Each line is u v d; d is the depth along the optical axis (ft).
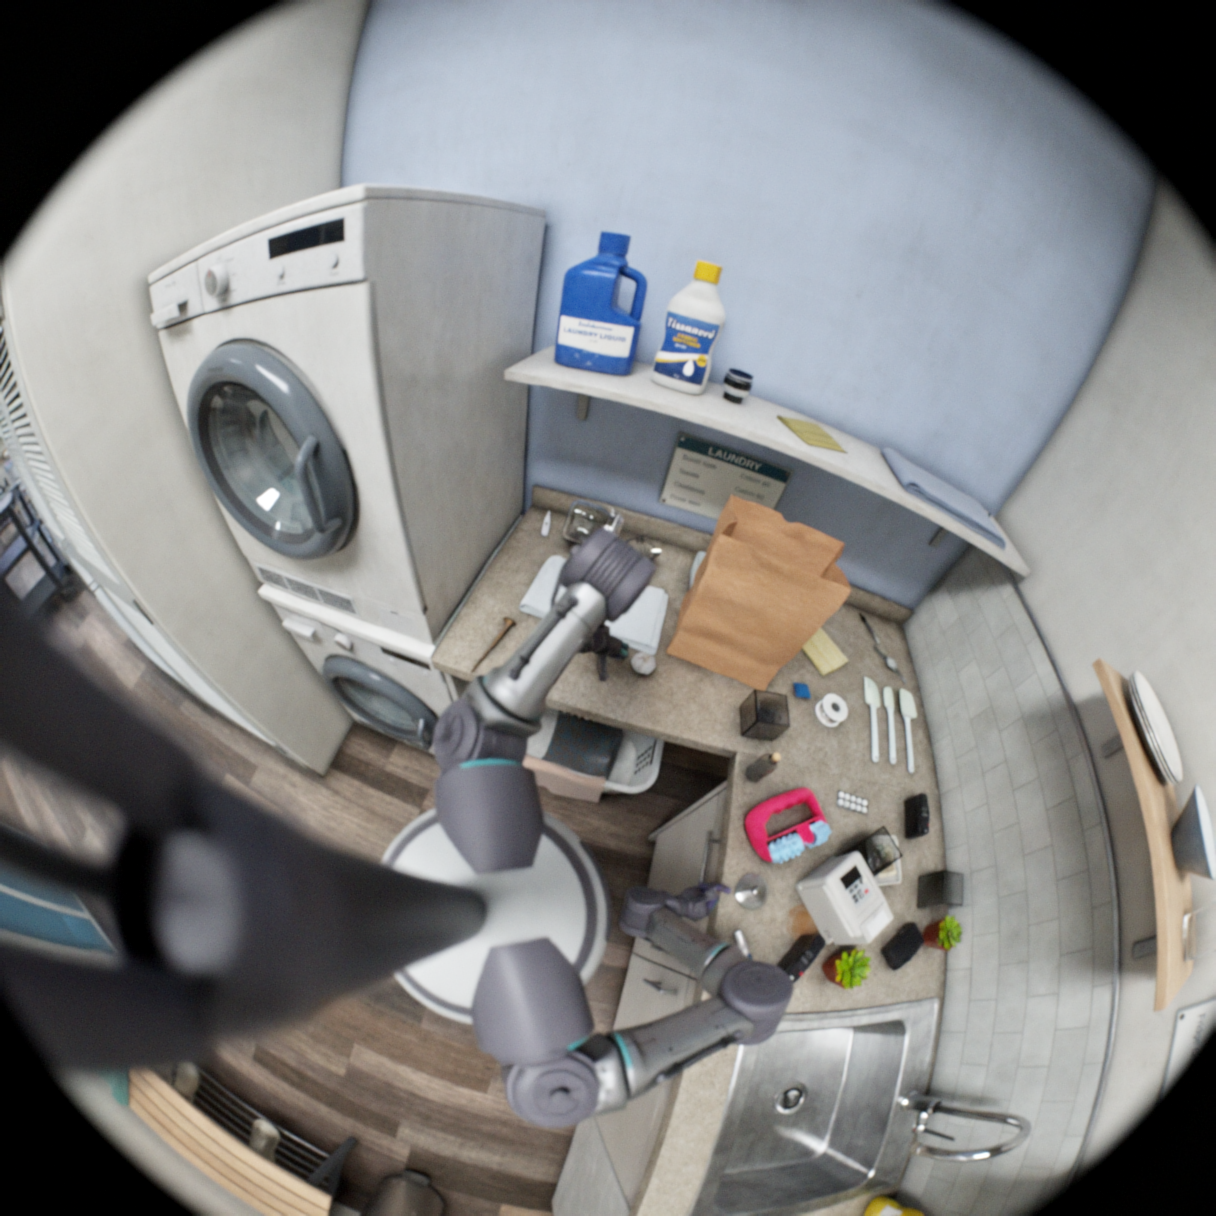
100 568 1.658
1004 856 1.747
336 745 4.737
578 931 1.020
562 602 1.391
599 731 5.568
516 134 1.372
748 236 1.794
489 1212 1.294
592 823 4.948
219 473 1.740
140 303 0.770
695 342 2.080
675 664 3.020
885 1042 1.526
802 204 1.509
